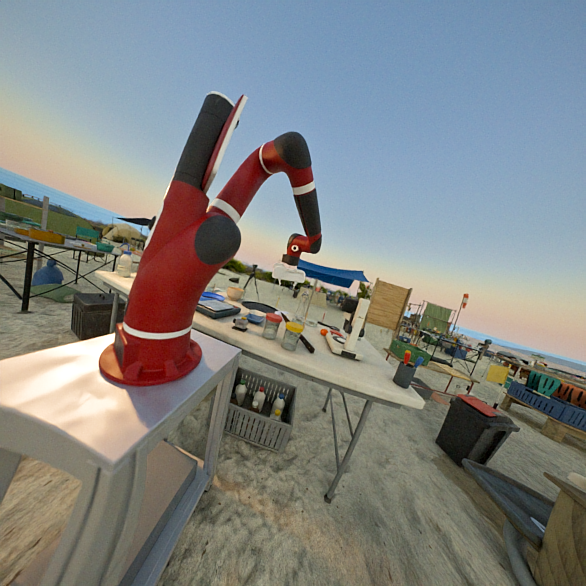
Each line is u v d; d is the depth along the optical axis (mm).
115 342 251
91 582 146
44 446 136
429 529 529
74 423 138
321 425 1016
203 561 356
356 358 635
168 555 304
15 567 338
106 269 2901
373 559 431
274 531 430
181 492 364
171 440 623
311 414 1098
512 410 1807
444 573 461
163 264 237
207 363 347
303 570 382
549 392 1544
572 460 1226
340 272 9854
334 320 5661
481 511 639
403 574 429
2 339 767
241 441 752
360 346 868
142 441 152
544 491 854
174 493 335
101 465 123
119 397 185
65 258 2583
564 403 1518
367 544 453
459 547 518
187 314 293
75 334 952
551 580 497
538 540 507
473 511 628
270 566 373
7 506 383
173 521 334
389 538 479
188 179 244
